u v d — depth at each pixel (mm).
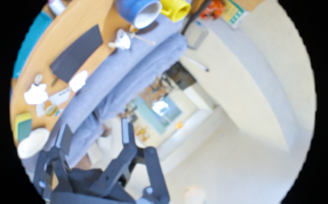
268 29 775
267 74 1097
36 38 403
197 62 1831
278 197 752
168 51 591
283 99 1107
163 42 613
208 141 3428
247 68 1093
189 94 5700
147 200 91
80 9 190
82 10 197
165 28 504
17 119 194
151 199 92
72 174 92
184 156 3697
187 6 356
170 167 3706
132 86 606
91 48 330
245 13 743
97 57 408
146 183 3721
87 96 493
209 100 4529
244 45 1087
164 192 91
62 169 88
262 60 1093
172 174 3371
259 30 884
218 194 1639
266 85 1100
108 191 84
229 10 856
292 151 1043
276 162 1197
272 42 843
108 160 3689
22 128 214
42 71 225
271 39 828
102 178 91
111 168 100
